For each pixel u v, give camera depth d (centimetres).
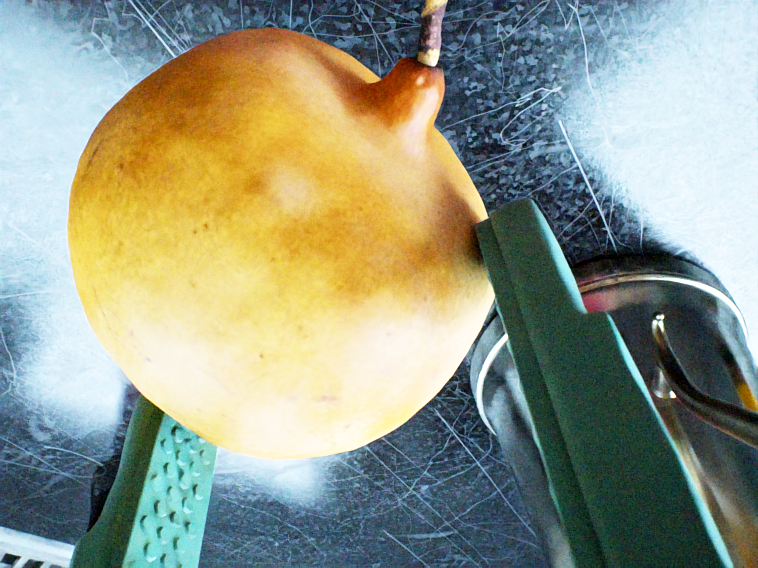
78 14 20.0
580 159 24.3
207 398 10.9
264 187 10.0
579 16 20.9
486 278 12.4
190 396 11.1
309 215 10.0
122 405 31.5
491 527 40.8
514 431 26.9
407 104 11.4
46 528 38.0
